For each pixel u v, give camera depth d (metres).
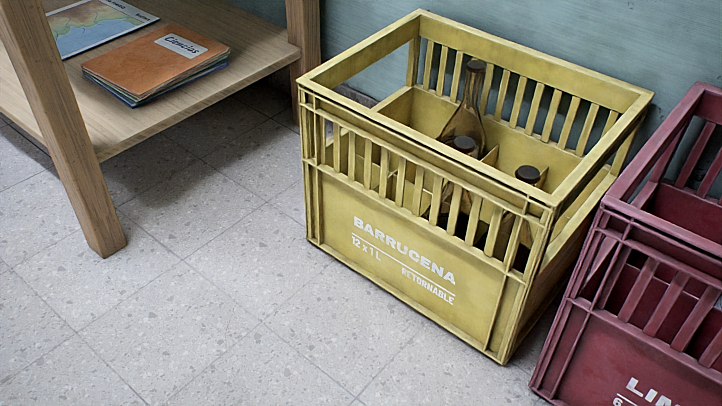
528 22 0.947
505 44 0.960
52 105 0.854
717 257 0.590
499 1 0.961
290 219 1.142
